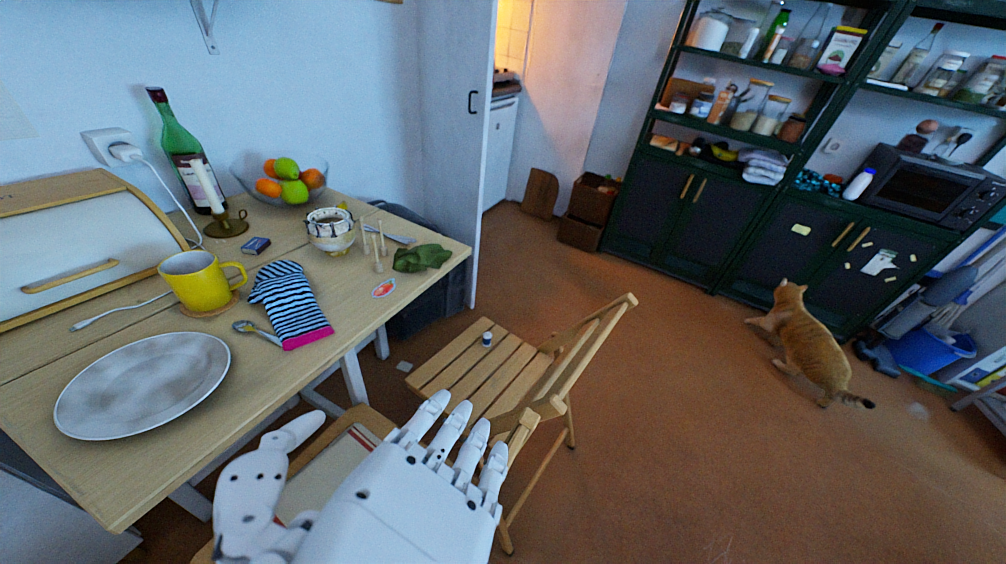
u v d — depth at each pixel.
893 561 1.196
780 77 1.842
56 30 0.652
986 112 1.369
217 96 0.906
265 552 0.128
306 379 0.609
